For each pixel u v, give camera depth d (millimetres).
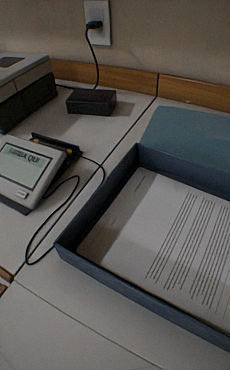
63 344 268
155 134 540
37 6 649
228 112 593
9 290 317
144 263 330
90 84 752
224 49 506
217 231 355
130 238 359
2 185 433
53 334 276
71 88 733
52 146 509
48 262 345
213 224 364
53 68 775
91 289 314
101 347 264
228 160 470
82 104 597
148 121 581
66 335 275
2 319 290
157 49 584
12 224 395
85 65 708
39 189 411
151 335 270
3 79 520
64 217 399
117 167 402
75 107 609
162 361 250
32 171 431
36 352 263
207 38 507
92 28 579
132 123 578
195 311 280
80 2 585
